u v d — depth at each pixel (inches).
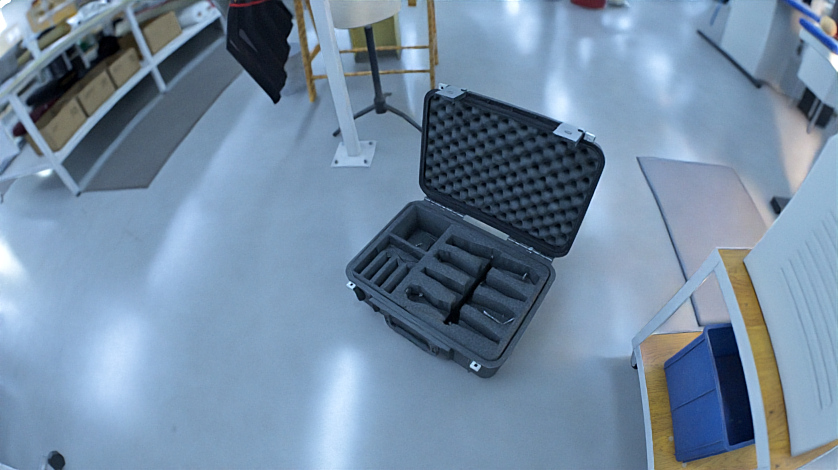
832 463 18.34
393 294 38.39
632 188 53.63
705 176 53.73
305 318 44.45
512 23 102.62
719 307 38.24
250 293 47.41
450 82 78.34
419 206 46.03
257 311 45.54
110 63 84.83
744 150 58.45
